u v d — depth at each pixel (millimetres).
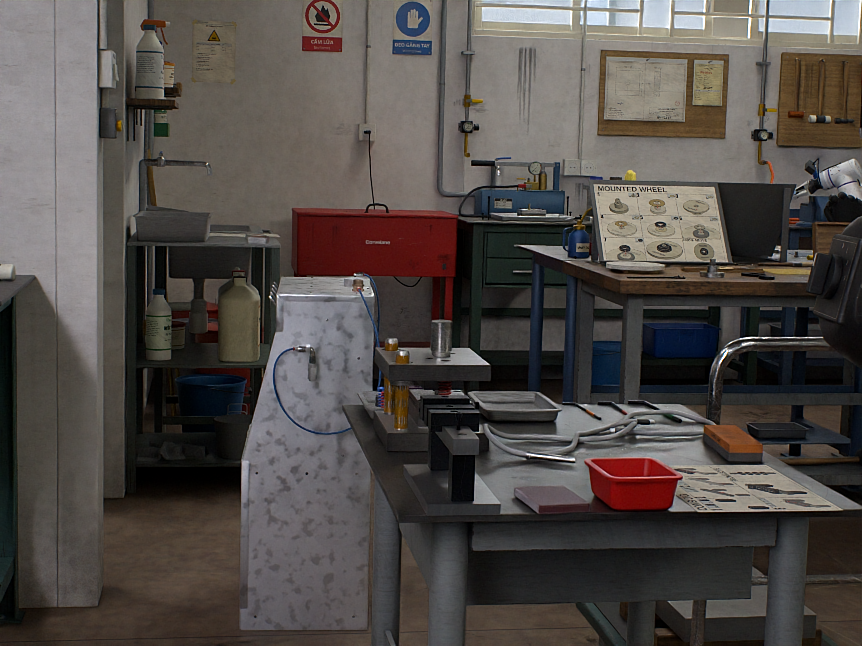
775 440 5298
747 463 2105
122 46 4685
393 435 2116
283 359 3507
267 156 7267
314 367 3486
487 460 2079
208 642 3493
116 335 4794
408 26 7289
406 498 1843
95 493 3699
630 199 4869
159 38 7119
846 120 7593
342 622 3598
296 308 3495
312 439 3537
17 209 3585
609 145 7522
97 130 3595
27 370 3636
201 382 5879
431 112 7363
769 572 1913
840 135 7659
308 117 7274
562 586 2052
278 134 7262
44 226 3600
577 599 2058
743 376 7142
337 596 3589
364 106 7309
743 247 5208
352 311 3506
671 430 2339
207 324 5725
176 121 7180
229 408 5683
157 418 5507
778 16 7588
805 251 5708
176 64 7146
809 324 7664
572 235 5064
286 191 7302
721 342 7744
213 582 3967
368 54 7259
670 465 2078
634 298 4296
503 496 1868
